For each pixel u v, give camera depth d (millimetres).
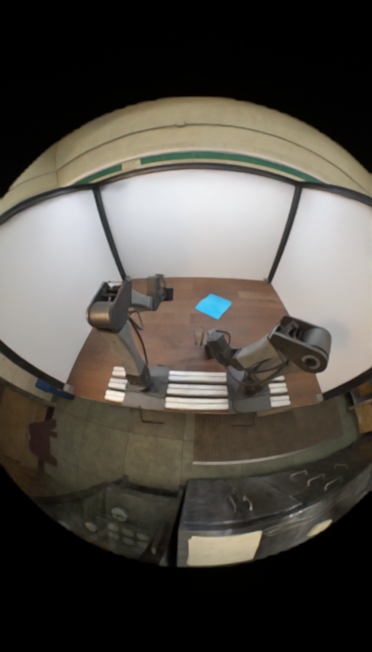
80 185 399
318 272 577
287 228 740
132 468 899
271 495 433
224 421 1192
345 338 431
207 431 1140
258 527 197
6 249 181
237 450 1019
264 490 513
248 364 384
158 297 548
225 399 560
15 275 267
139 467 913
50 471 631
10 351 258
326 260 504
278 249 899
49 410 1109
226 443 1066
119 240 894
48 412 1090
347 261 378
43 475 497
